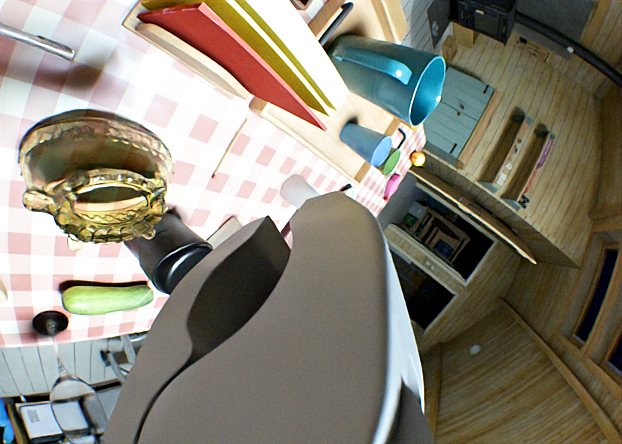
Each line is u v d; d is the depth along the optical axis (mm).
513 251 3852
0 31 68
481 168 2332
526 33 1708
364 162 727
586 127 1622
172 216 345
